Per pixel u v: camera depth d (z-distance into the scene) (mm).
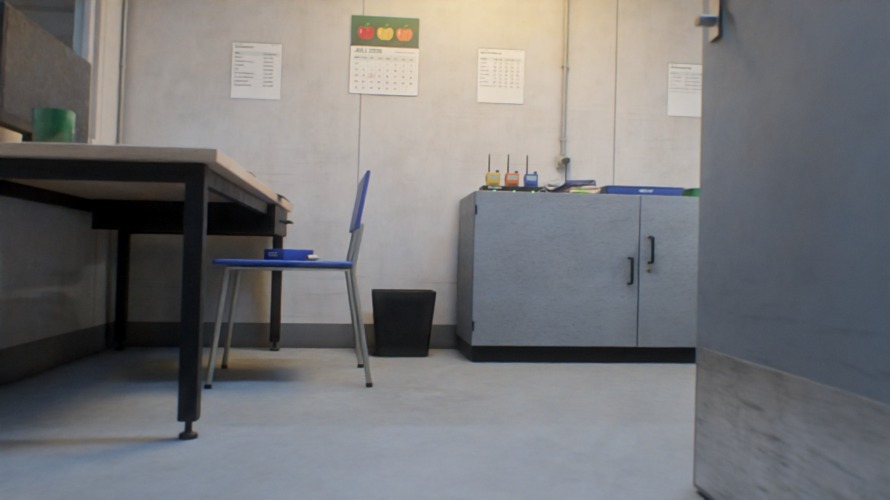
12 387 2076
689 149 3334
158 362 2628
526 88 3260
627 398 2094
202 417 1738
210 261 3107
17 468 1290
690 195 2948
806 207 895
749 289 1047
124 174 1522
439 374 2473
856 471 773
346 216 3169
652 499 1191
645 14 3322
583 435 1630
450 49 3227
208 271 3106
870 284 761
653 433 1662
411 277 3194
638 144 3309
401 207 3194
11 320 2151
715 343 1165
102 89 2831
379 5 3198
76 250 2627
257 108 3137
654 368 2719
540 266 2788
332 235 3162
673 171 3324
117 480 1235
